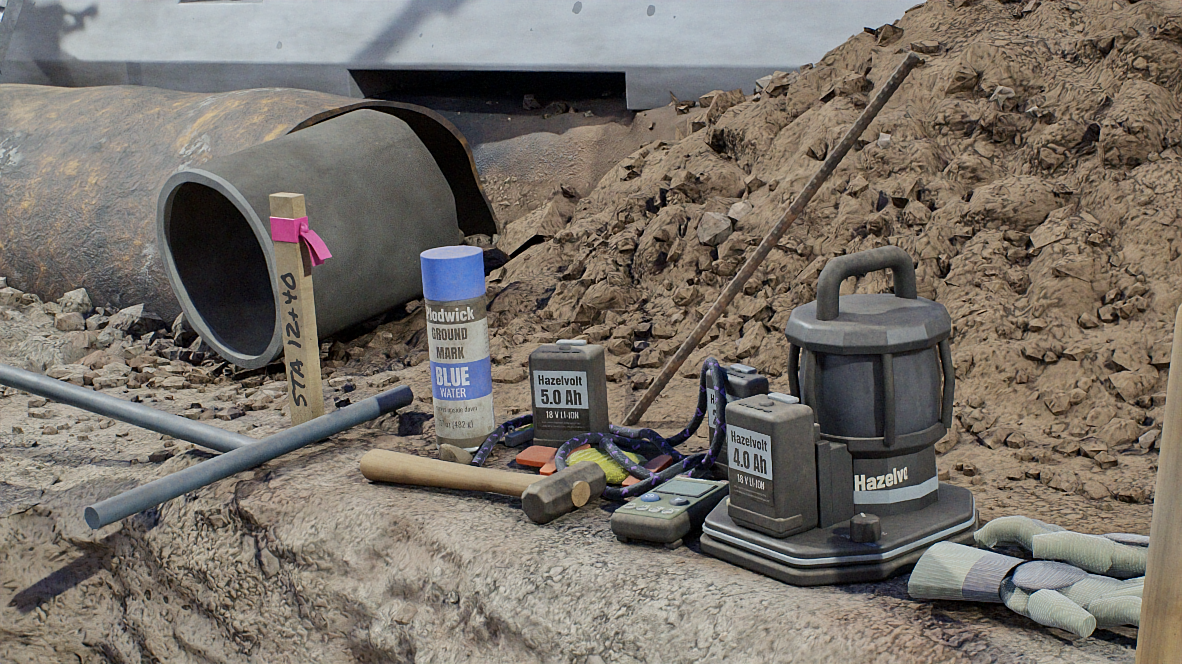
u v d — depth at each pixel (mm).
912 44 2937
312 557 2294
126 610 2479
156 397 2962
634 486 2222
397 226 3018
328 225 2951
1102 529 2072
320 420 2502
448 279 2399
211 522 2388
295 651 2320
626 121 3671
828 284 2022
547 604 2061
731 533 2040
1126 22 2808
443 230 3073
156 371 3124
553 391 2390
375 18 3946
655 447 2387
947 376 2044
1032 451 2290
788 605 1935
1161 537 1609
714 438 2229
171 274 3103
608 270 2906
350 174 2995
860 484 2045
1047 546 1874
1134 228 2479
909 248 2620
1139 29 2744
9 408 2965
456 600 2153
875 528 1977
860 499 2047
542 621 2055
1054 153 2652
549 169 3728
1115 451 2259
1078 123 2651
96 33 4282
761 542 2006
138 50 4208
